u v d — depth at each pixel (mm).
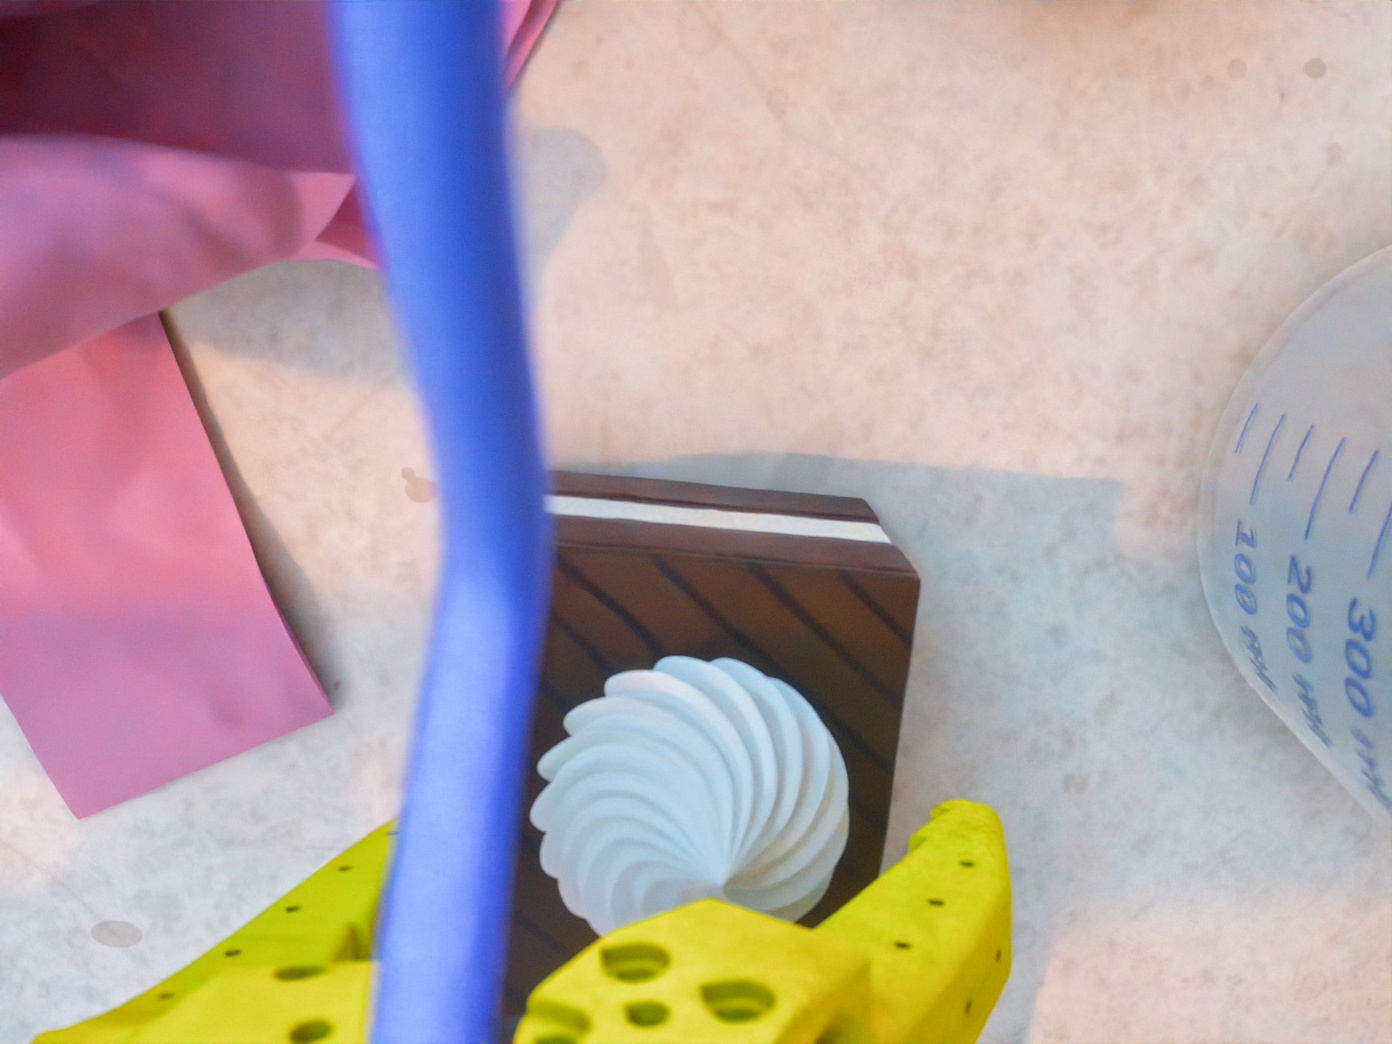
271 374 193
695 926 117
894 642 166
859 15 187
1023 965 225
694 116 189
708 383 198
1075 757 216
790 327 197
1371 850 224
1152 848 221
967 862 155
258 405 194
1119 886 222
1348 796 221
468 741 56
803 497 198
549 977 173
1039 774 217
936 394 201
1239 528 189
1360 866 225
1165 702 215
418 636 204
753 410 199
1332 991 230
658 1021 105
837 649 165
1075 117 192
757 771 147
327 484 197
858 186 193
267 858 211
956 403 201
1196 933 226
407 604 203
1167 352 202
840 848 157
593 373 196
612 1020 103
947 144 192
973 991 142
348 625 203
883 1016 124
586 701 165
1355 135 196
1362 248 200
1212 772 219
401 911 53
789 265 195
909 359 199
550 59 186
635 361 196
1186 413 204
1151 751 217
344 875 158
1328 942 228
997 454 203
